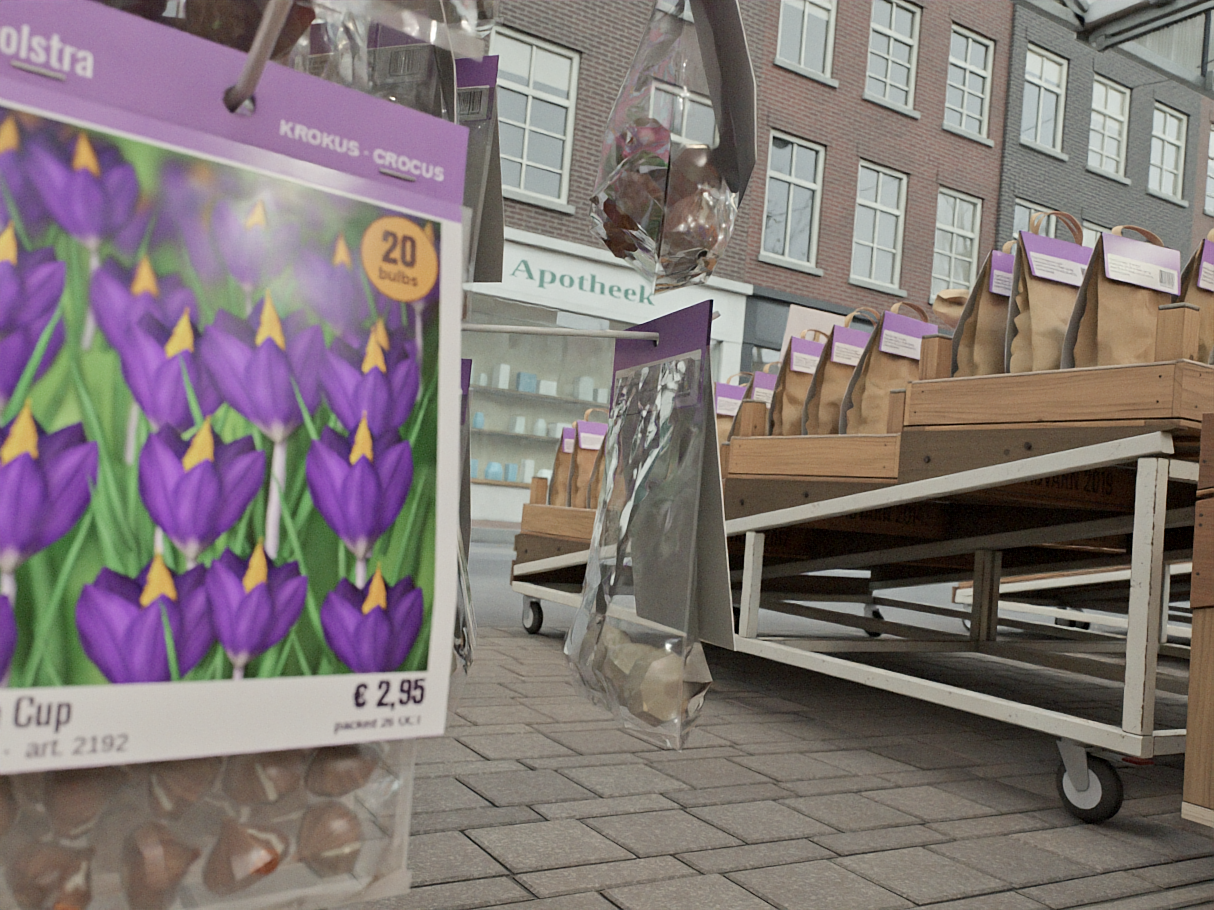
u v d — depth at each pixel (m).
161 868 0.276
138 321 0.270
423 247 0.326
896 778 1.694
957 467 1.747
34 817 0.301
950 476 1.755
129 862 0.279
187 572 0.269
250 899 0.997
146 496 0.265
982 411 1.724
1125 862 1.356
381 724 0.303
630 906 1.054
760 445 2.208
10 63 0.260
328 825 0.308
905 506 2.593
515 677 2.350
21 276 0.255
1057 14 4.561
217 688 0.273
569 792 1.446
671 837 1.287
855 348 2.191
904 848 1.343
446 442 0.322
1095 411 1.550
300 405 0.294
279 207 0.298
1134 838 1.474
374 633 0.300
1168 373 1.461
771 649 2.101
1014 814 1.545
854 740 1.966
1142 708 1.439
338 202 0.310
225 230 0.287
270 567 0.282
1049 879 1.263
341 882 1.058
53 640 0.250
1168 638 5.005
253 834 0.296
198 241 0.282
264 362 0.289
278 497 0.286
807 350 2.284
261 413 0.286
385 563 0.304
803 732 2.000
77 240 0.264
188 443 0.273
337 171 0.311
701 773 1.617
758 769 1.672
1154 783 1.835
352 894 1.035
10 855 0.296
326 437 0.297
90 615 0.255
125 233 0.271
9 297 0.253
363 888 1.057
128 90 0.276
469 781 1.458
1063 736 1.535
